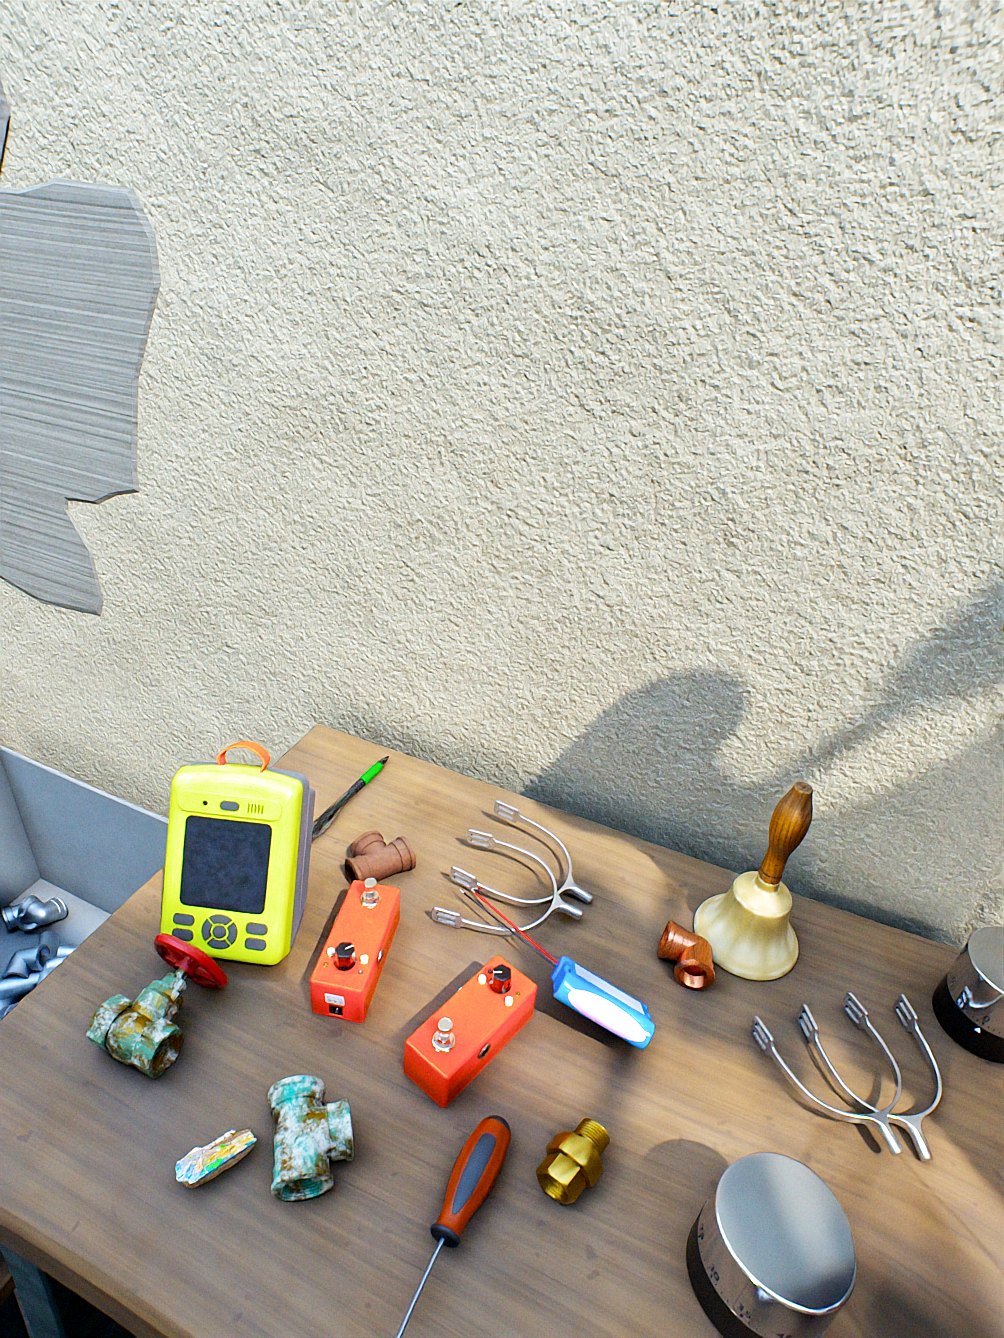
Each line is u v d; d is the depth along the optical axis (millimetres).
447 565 684
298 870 577
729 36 435
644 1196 461
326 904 625
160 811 1061
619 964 600
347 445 667
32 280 716
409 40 500
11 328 754
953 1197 474
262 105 558
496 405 597
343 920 570
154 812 1069
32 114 636
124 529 826
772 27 427
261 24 532
